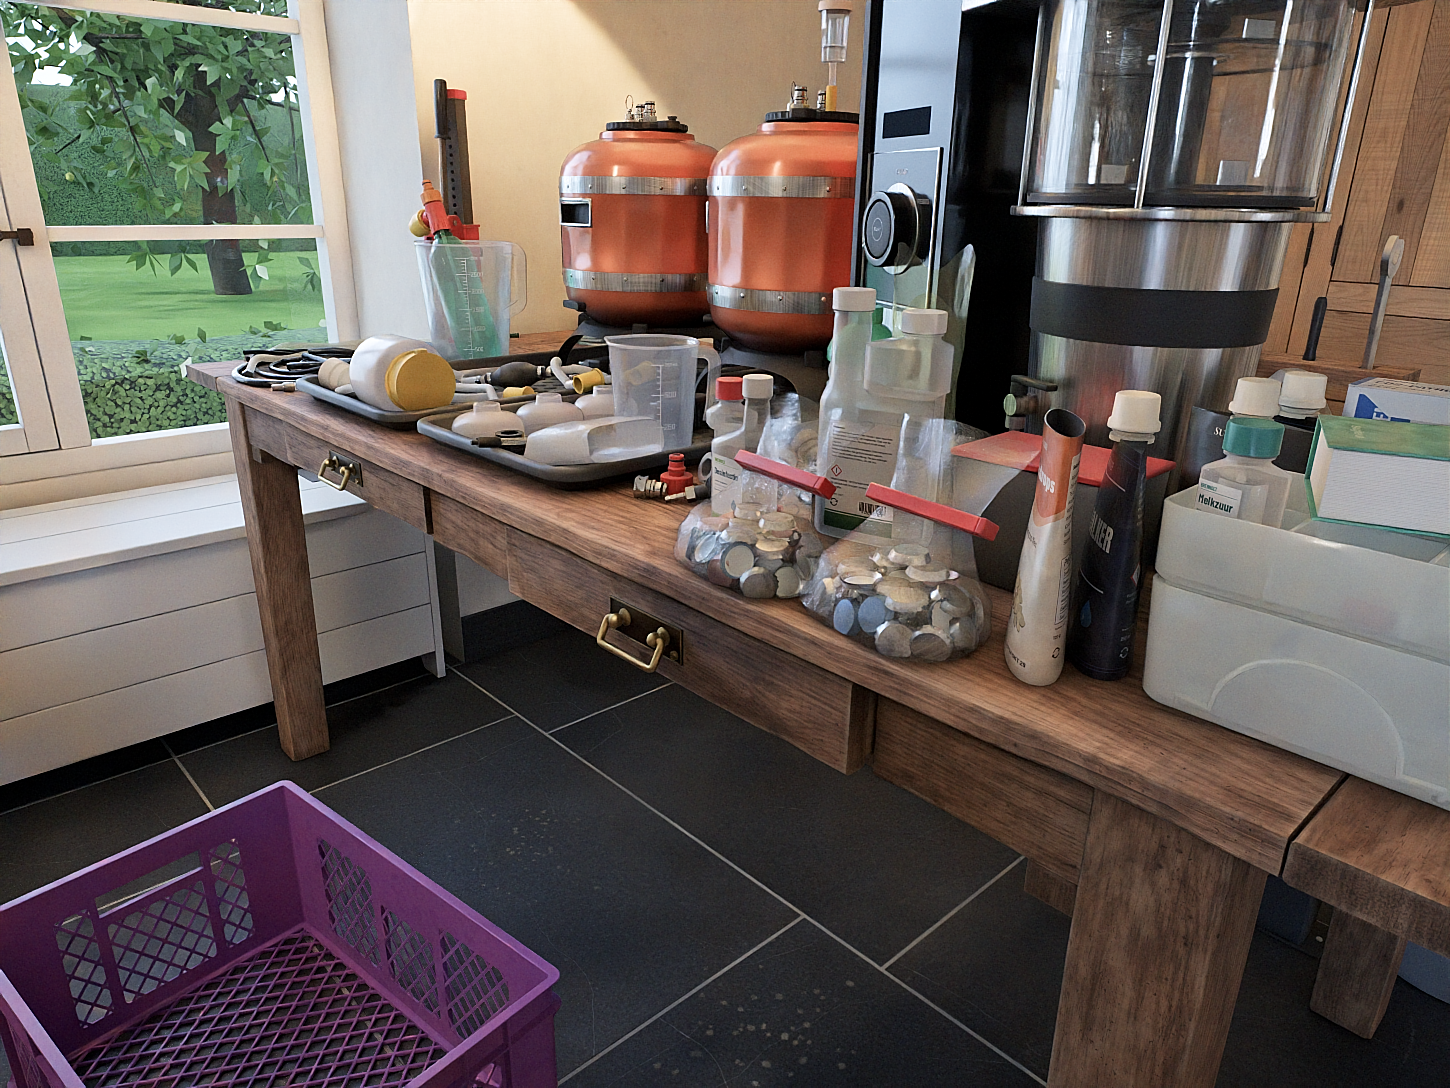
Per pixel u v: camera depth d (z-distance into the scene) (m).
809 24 2.577
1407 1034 1.345
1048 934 1.517
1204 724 0.601
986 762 0.672
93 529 1.836
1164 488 0.769
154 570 1.799
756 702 0.793
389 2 1.922
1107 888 0.615
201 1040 1.293
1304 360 1.233
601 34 2.171
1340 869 0.479
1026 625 0.639
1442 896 0.454
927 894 1.599
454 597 2.315
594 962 1.445
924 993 1.399
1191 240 0.766
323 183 2.222
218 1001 1.355
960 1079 1.264
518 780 1.888
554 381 1.635
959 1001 1.387
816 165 1.230
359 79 2.083
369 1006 1.355
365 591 2.097
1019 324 1.029
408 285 2.131
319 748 1.958
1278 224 0.777
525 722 2.095
